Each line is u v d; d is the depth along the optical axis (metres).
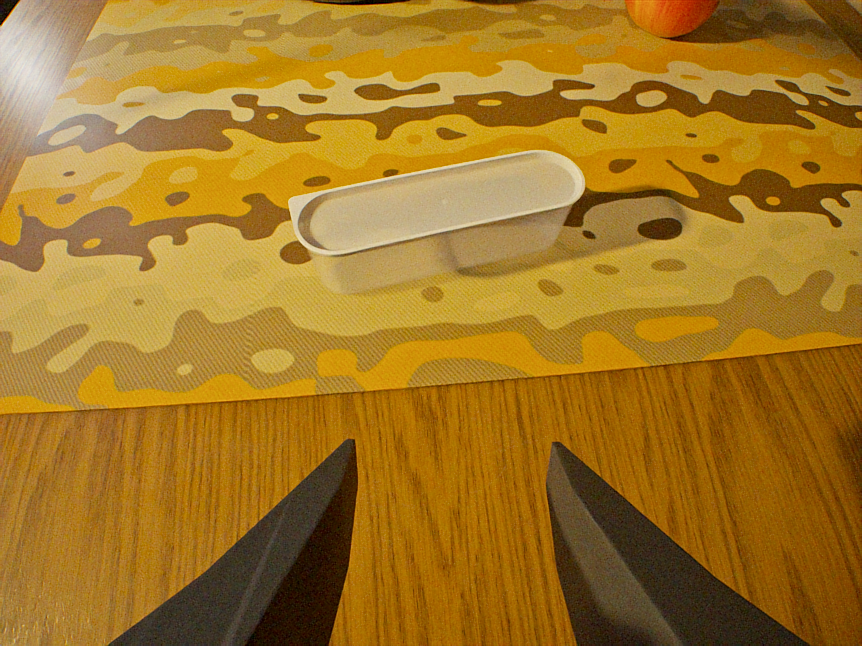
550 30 0.386
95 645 0.176
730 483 0.212
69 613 0.181
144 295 0.256
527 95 0.342
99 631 0.179
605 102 0.341
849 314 0.256
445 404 0.230
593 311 0.255
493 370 0.238
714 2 0.348
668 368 0.241
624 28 0.392
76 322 0.247
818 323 0.253
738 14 0.414
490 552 0.198
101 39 0.381
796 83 0.364
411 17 0.393
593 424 0.226
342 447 0.091
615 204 0.292
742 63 0.374
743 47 0.386
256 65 0.358
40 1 0.423
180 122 0.326
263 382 0.233
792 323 0.253
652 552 0.064
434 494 0.210
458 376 0.236
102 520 0.200
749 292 0.262
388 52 0.367
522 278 0.265
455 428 0.225
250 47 0.370
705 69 0.367
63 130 0.323
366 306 0.255
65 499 0.204
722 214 0.290
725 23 0.405
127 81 0.350
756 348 0.245
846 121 0.343
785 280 0.267
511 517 0.205
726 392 0.234
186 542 0.198
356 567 0.195
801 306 0.258
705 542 0.200
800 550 0.197
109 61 0.364
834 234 0.285
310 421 0.225
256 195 0.292
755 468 0.216
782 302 0.260
